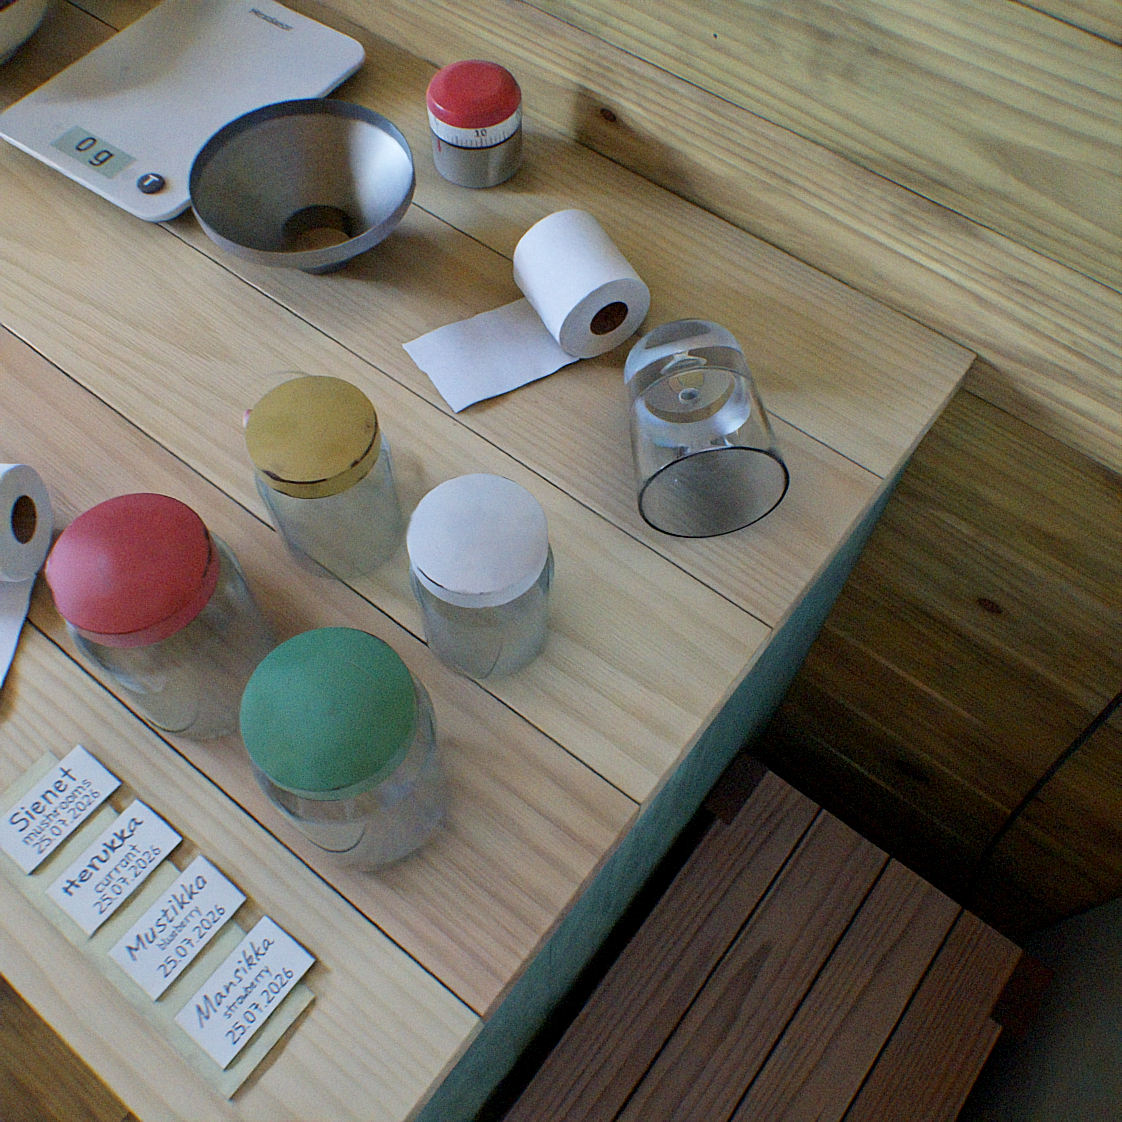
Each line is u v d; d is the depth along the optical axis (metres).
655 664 0.548
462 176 0.712
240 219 0.658
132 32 0.777
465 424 0.624
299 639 0.421
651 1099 0.883
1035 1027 0.979
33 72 0.782
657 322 0.663
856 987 0.926
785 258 0.691
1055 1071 0.872
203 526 0.446
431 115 0.686
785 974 0.932
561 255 0.610
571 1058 0.898
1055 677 0.840
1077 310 0.587
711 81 0.636
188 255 0.691
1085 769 0.906
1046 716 0.886
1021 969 0.933
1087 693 0.828
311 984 0.471
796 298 0.673
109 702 0.536
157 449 0.614
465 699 0.538
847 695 1.087
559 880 0.493
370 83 0.777
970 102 0.540
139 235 0.699
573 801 0.512
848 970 0.933
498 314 0.665
